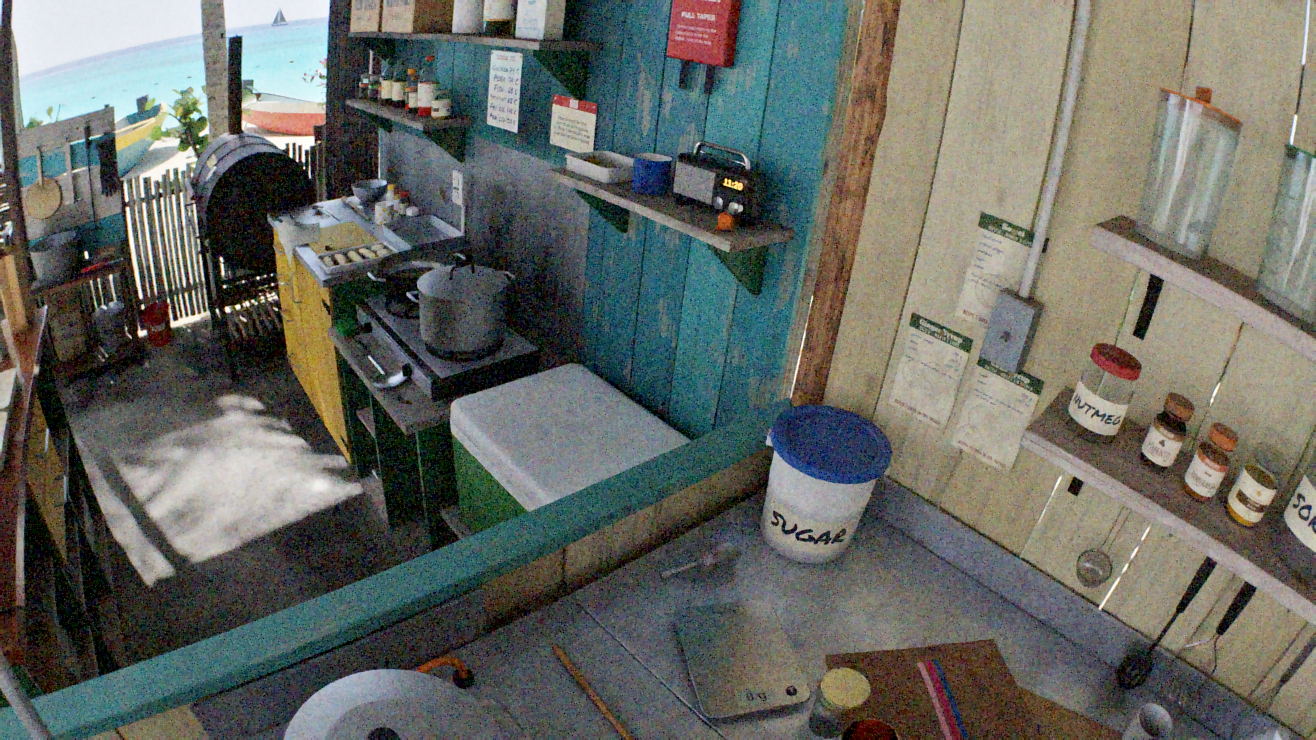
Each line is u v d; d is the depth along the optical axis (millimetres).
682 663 1000
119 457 2407
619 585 1134
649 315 1856
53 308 2646
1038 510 1098
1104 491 788
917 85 1070
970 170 1045
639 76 1642
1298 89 566
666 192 1555
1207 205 748
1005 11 900
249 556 2127
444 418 1875
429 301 1863
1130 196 846
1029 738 863
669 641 1037
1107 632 993
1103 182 875
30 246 2535
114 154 2752
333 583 2112
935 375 1200
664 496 1186
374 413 2155
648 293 1836
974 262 1084
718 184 1391
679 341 1793
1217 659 831
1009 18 900
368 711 568
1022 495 1118
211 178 2685
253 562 2108
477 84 2223
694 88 1523
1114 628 980
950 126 1048
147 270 3235
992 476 1160
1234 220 718
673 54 1485
